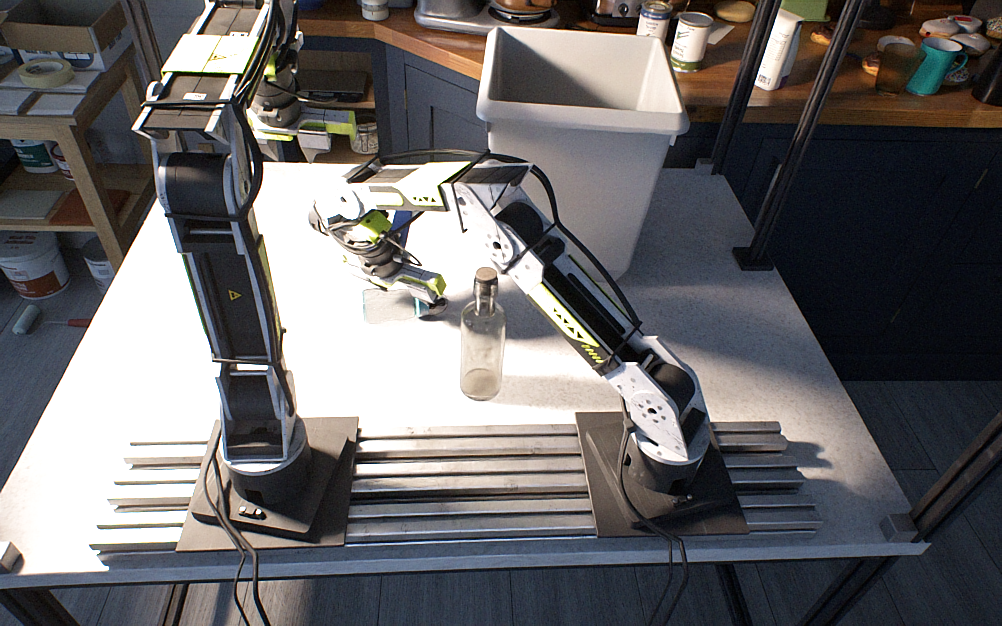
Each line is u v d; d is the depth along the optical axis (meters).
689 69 1.594
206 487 0.793
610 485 0.856
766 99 1.517
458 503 0.838
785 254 1.826
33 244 2.142
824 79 1.039
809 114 1.078
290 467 0.778
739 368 1.087
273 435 0.765
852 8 0.968
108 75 1.754
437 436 0.914
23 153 2.001
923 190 1.706
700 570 1.671
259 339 0.743
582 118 0.963
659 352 0.801
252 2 0.709
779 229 1.767
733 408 1.026
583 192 1.072
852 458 0.971
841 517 0.901
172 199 0.579
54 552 0.810
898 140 1.599
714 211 1.410
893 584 1.672
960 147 1.615
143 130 0.534
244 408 0.742
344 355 1.062
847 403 1.046
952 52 1.494
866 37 1.819
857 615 1.611
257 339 0.743
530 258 0.763
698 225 1.371
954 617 1.622
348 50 1.788
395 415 0.982
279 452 0.763
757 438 0.937
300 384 1.015
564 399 1.020
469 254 1.265
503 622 1.554
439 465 0.876
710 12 1.896
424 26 1.700
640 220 1.104
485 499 0.876
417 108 1.819
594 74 1.211
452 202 0.779
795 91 1.554
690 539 0.859
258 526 0.786
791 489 0.909
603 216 1.103
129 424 0.948
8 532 0.825
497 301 1.173
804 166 1.630
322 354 1.061
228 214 0.591
